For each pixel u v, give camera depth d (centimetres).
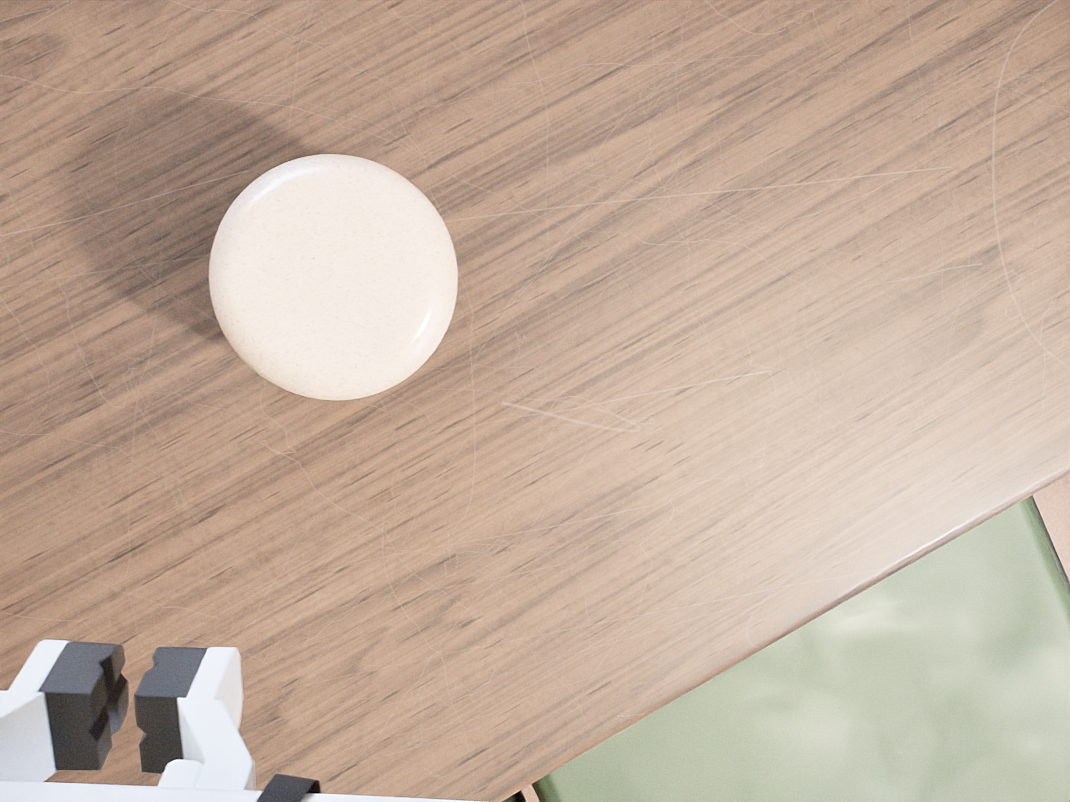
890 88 51.9
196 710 23.1
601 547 51.6
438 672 51.0
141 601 49.4
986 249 52.9
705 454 51.9
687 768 82.9
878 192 52.1
